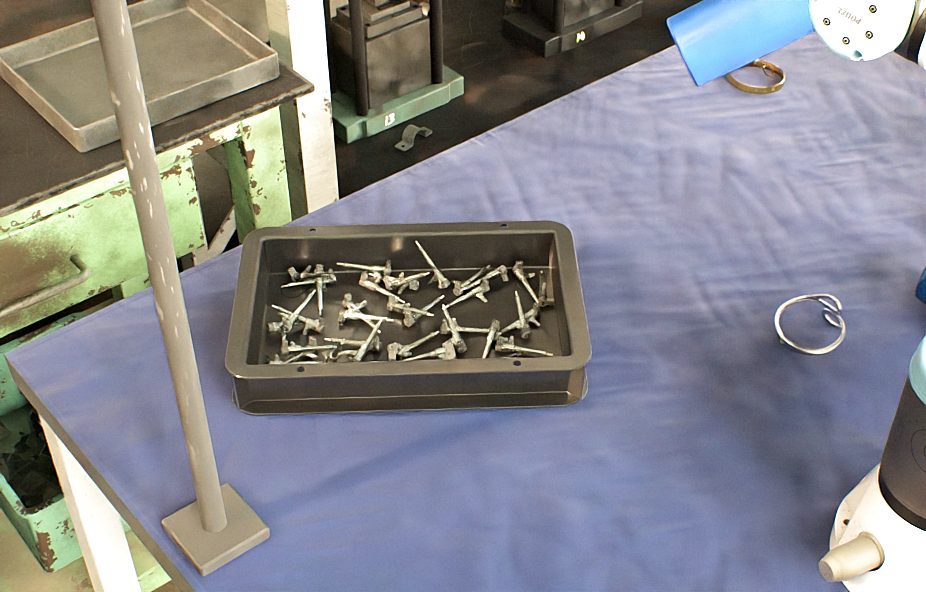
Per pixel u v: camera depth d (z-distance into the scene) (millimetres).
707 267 1229
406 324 1139
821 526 992
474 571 958
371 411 1063
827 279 1217
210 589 945
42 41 1426
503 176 1340
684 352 1139
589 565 963
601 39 2081
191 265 2170
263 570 958
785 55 1530
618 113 1433
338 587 947
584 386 1085
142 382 1107
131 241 1393
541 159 1364
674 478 1028
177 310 825
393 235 1174
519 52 2048
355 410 1062
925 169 1354
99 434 1061
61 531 1661
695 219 1286
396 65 1852
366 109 1847
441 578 953
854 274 1223
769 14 1154
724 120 1423
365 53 1803
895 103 1452
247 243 1162
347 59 1848
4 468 1807
